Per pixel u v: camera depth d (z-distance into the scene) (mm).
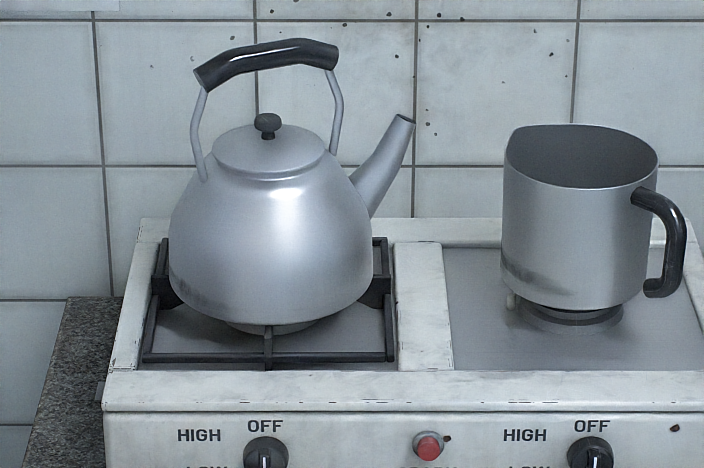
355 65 1699
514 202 1491
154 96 1713
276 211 1456
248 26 1680
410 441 1445
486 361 1495
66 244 1787
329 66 1479
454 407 1430
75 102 1715
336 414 1436
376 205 1552
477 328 1542
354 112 1721
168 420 1435
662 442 1446
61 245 1788
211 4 1669
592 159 1571
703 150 1742
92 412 1585
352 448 1448
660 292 1469
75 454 1528
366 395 1436
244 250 1457
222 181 1471
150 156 1742
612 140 1555
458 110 1721
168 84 1707
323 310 1486
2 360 1850
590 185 1582
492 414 1436
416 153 1742
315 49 1467
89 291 1813
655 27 1682
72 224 1777
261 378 1458
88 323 1719
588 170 1576
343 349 1511
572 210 1458
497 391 1442
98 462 1518
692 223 1779
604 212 1458
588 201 1452
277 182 1463
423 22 1679
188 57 1694
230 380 1455
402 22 1679
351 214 1496
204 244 1471
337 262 1478
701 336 1531
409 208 1770
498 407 1430
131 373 1464
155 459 1452
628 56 1696
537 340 1525
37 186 1757
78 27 1680
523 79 1706
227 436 1442
